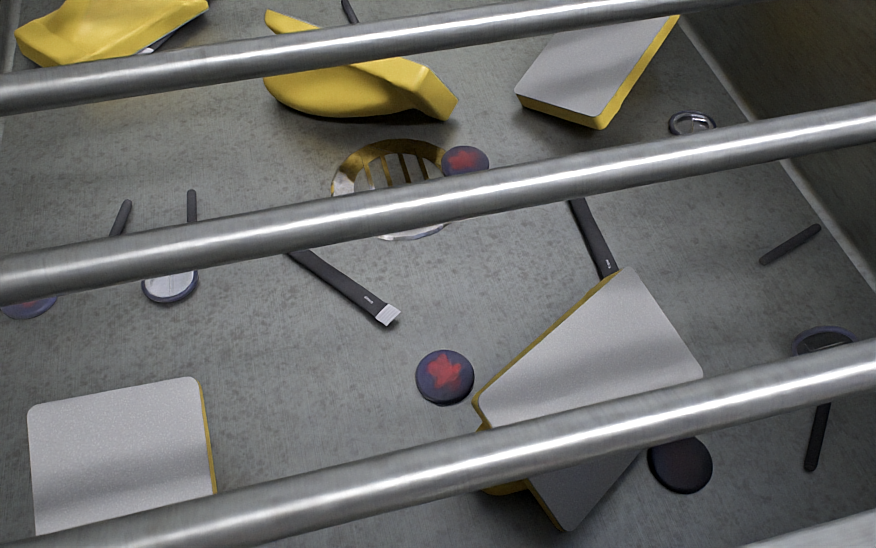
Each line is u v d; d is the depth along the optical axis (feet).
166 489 0.988
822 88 1.442
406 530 1.113
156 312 1.340
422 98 1.480
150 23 1.738
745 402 0.329
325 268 1.377
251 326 1.325
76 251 0.371
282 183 1.533
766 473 1.173
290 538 1.104
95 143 1.596
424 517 1.125
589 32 1.641
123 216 1.452
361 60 0.494
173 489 0.989
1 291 0.365
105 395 1.009
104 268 0.372
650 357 1.179
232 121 1.643
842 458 1.190
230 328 1.322
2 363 1.274
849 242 1.446
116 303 1.350
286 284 1.380
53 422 0.993
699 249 1.442
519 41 1.827
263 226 0.384
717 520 1.128
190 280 1.367
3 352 1.287
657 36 1.569
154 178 1.537
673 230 1.470
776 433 1.214
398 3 1.916
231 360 1.283
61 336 1.307
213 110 1.663
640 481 1.163
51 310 1.340
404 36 0.488
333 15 1.882
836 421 1.228
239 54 0.470
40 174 1.540
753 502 1.145
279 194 1.515
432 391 1.237
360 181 1.539
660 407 0.324
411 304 1.357
